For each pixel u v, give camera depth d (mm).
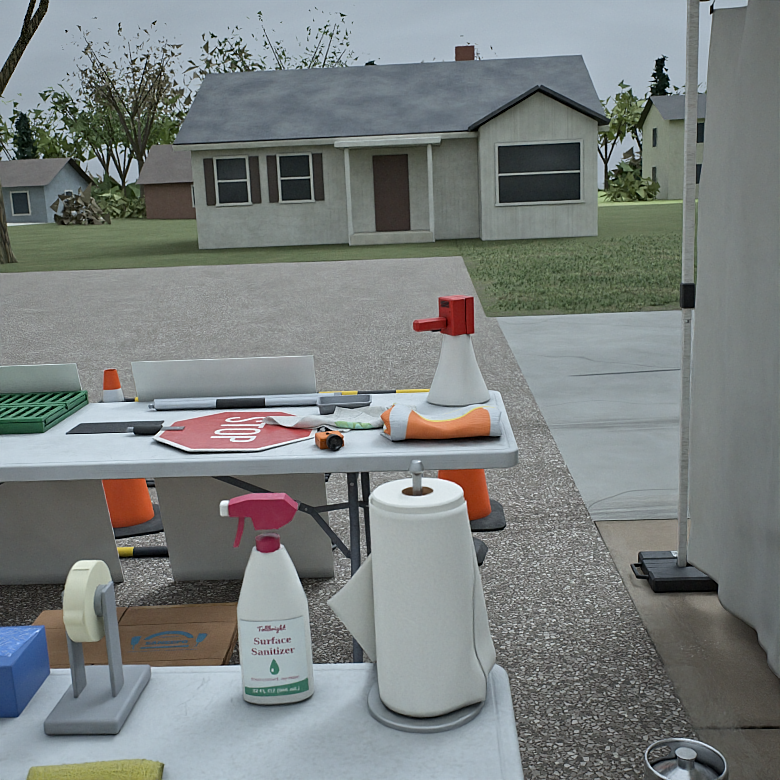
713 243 3014
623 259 16288
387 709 1229
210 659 2840
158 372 3178
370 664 1366
